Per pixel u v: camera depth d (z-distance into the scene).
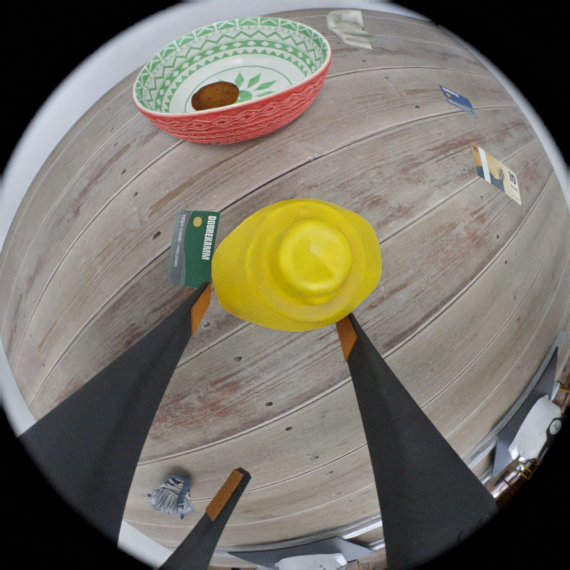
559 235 0.244
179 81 0.177
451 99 0.223
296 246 0.052
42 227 0.230
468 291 0.248
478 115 0.225
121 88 0.213
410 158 0.235
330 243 0.053
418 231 0.242
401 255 0.244
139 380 0.052
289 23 0.118
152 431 0.256
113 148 0.226
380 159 0.235
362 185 0.237
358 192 0.238
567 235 0.245
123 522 0.280
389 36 0.209
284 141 0.232
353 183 0.237
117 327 0.245
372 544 0.284
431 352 0.253
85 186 0.229
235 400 0.253
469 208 0.240
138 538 0.261
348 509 0.275
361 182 0.237
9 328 0.241
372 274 0.100
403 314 0.248
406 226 0.241
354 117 0.230
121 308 0.243
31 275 0.235
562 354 0.271
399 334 0.250
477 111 0.224
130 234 0.237
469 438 0.270
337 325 0.128
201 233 0.238
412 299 0.247
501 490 1.274
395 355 0.252
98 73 0.147
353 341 0.102
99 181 0.229
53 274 0.237
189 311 0.092
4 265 0.229
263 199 0.237
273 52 0.175
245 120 0.147
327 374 0.252
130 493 0.272
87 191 0.230
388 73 0.222
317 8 0.198
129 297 0.242
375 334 0.249
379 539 0.289
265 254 0.071
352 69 0.222
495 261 0.246
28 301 0.239
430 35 0.199
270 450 0.259
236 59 0.185
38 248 0.232
